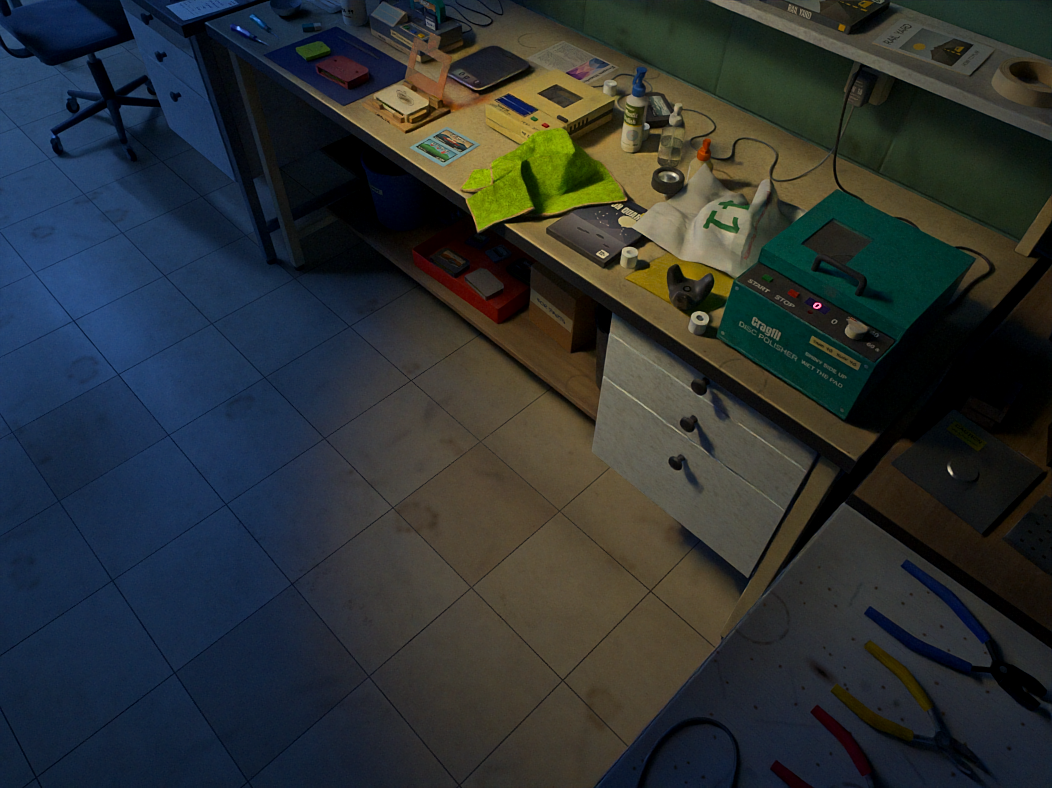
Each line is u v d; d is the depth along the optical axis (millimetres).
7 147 2880
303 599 1746
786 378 1120
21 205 2656
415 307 2363
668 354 1268
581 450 2026
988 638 875
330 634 1695
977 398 1123
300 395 2131
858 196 1424
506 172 1404
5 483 1932
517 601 1751
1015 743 815
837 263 1032
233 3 1908
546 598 1757
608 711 1598
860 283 1020
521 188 1353
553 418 2093
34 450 1998
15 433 2032
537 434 2057
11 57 3316
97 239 2546
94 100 2918
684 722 820
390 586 1770
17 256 2485
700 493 1427
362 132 1563
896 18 1251
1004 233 1372
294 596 1751
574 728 1576
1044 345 1194
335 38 1798
